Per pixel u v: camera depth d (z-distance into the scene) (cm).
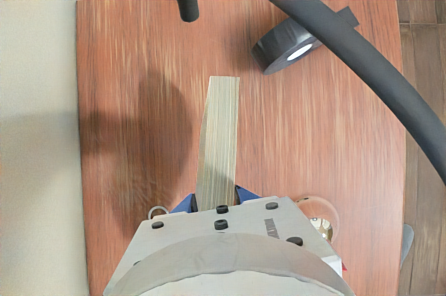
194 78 39.2
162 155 41.1
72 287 42.3
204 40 38.5
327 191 36.1
